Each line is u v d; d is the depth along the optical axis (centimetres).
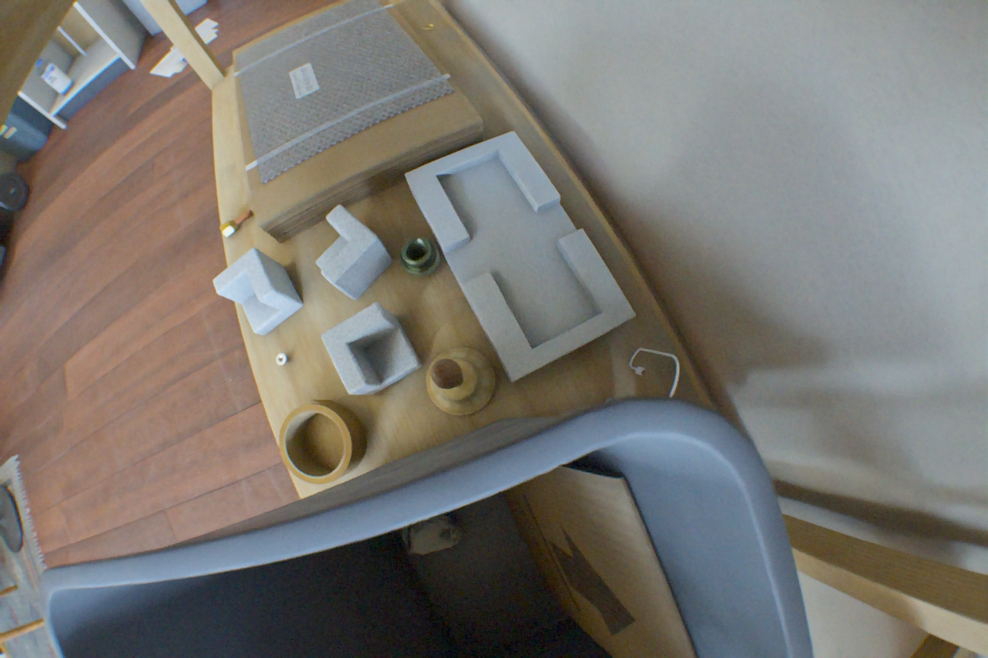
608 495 14.2
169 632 8.5
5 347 59.2
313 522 5.7
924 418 16.2
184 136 76.1
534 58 49.6
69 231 69.4
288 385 41.2
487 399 40.5
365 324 35.6
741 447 6.1
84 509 50.3
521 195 44.8
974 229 9.9
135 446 55.8
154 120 78.8
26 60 10.8
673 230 41.6
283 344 42.4
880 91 12.3
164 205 70.3
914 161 12.4
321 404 36.6
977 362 11.3
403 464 21.8
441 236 41.6
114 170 74.4
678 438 6.4
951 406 13.7
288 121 43.8
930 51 8.0
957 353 12.8
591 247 41.5
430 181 43.4
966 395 12.3
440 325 43.3
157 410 58.1
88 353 60.4
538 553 31.9
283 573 17.9
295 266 45.0
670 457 8.6
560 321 41.0
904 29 8.7
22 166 80.2
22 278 65.5
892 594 13.5
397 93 44.7
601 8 30.8
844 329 22.9
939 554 13.8
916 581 12.3
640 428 6.2
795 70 17.2
